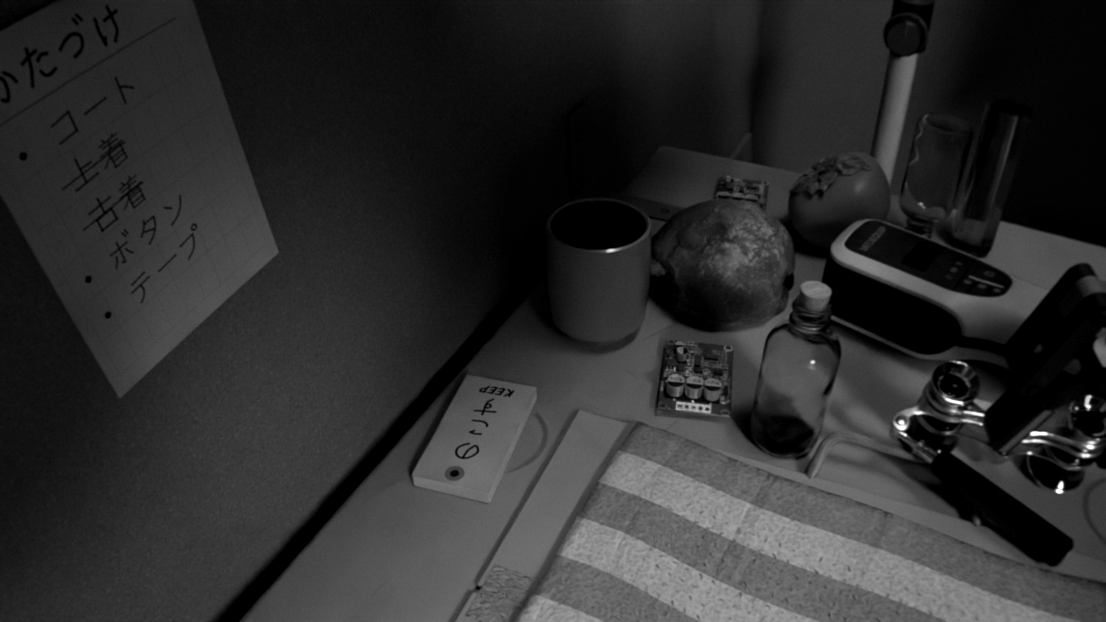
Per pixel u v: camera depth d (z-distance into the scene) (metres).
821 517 0.383
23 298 0.273
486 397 0.474
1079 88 0.866
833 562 0.364
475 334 0.583
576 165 0.639
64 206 0.274
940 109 0.983
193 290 0.341
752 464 0.420
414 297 0.498
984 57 0.910
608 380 0.488
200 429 0.372
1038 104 0.905
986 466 0.405
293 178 0.375
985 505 0.359
